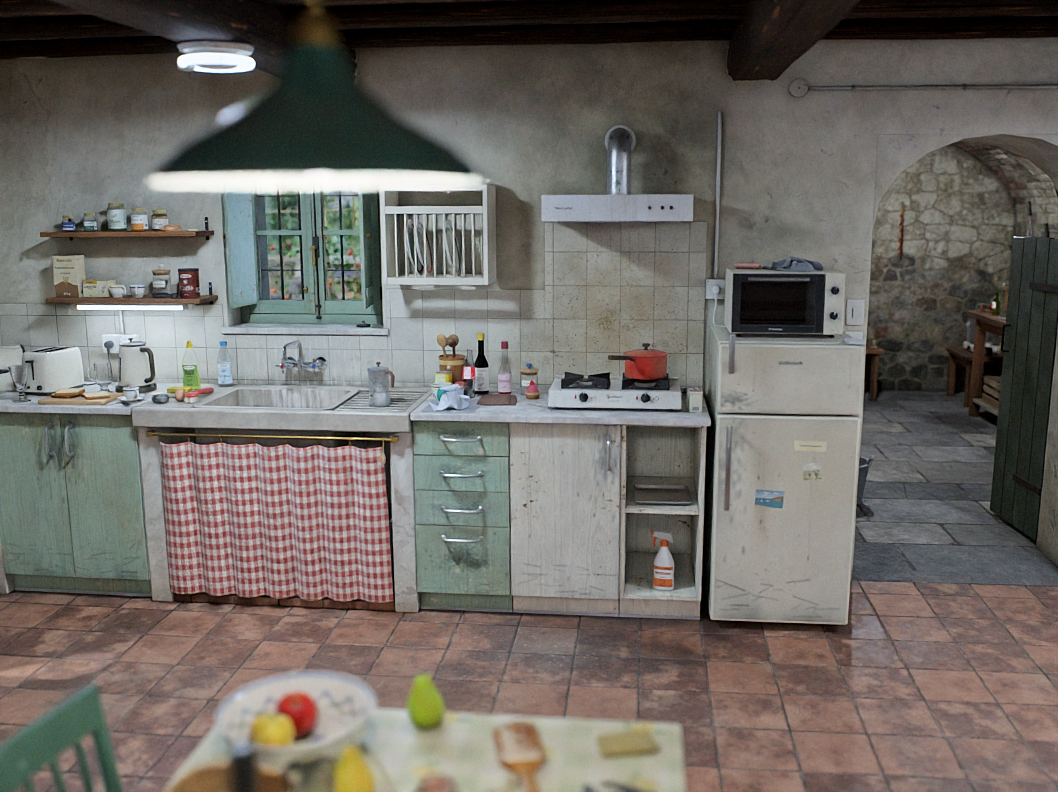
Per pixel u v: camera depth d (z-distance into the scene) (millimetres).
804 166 4296
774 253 4377
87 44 4408
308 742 1761
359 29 4271
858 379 3837
